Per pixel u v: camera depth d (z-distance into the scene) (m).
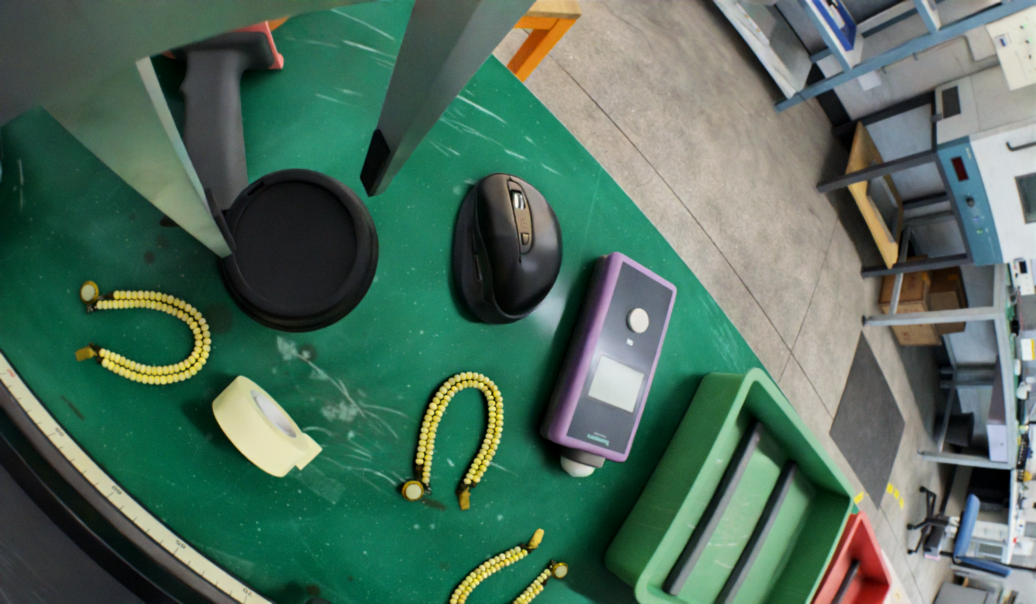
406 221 0.279
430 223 0.285
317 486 0.243
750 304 1.488
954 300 1.624
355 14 0.275
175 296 0.221
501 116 0.312
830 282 1.747
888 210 1.774
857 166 1.662
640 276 0.311
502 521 0.286
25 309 0.178
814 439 0.348
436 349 0.280
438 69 0.081
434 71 0.083
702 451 0.306
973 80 1.142
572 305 0.320
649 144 1.361
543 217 0.286
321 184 0.158
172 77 0.224
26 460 0.133
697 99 1.485
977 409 2.332
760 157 1.604
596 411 0.287
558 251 0.281
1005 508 1.943
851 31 1.360
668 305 0.319
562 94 1.249
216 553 0.213
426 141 0.289
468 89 0.304
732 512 0.367
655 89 1.403
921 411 2.235
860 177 1.543
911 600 2.321
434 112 0.101
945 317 1.439
